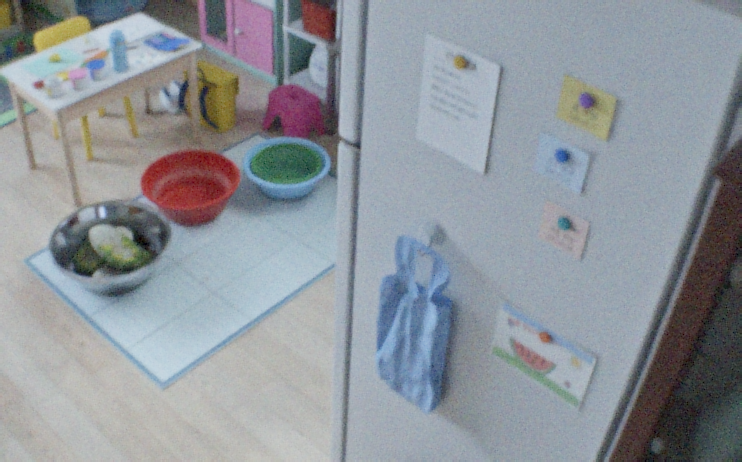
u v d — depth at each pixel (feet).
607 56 3.758
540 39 3.976
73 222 10.117
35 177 11.503
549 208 4.440
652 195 3.938
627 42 3.648
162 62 10.868
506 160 4.501
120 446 8.126
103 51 10.828
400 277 5.482
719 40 3.323
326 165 11.275
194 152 11.311
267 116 12.505
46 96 10.094
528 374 5.180
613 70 3.771
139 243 10.442
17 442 8.056
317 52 12.854
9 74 10.514
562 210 4.383
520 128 4.329
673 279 4.296
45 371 8.809
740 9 3.285
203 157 11.331
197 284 9.975
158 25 11.664
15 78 10.434
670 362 2.854
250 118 12.855
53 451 8.012
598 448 5.041
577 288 4.566
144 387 8.734
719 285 2.581
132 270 9.771
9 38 14.080
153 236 10.287
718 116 3.494
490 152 4.555
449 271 5.115
